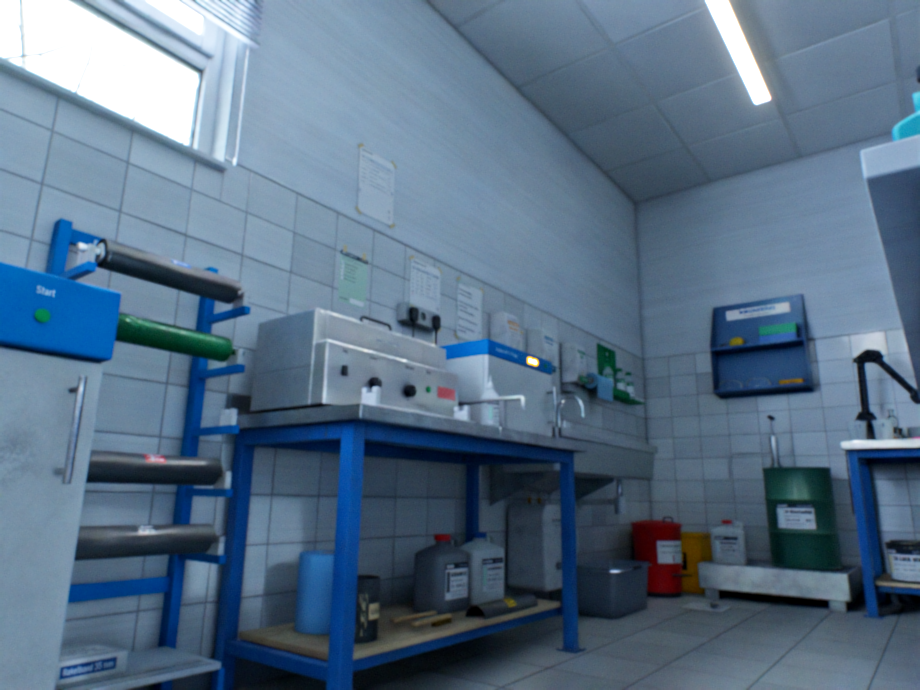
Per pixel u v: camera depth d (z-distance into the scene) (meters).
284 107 2.326
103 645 1.490
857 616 3.261
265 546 2.022
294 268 2.265
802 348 4.276
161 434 1.797
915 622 3.116
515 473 2.987
